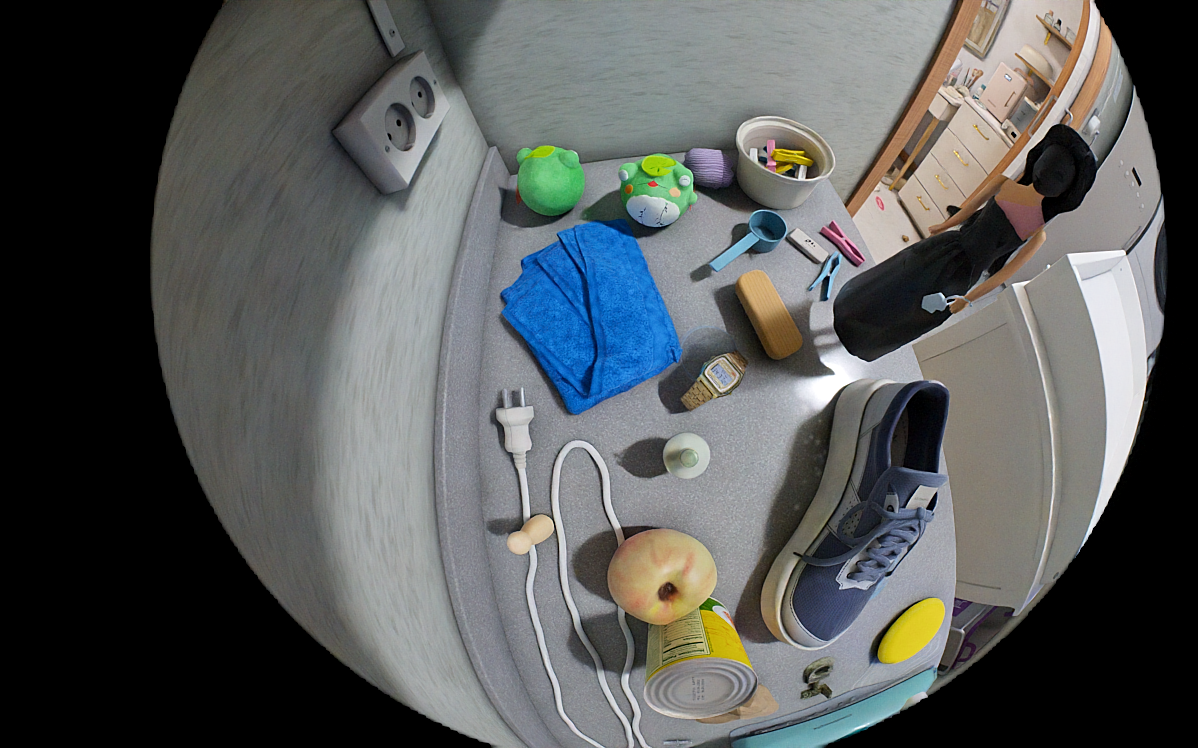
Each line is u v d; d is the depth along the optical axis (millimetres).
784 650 130
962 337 333
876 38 293
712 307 322
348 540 74
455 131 293
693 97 374
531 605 159
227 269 50
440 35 234
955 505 264
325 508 72
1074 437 101
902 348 289
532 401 270
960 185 1073
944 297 158
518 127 369
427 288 233
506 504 216
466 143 320
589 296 299
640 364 256
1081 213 600
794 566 165
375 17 132
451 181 287
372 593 63
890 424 176
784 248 361
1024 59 568
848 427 225
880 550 126
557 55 295
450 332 244
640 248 361
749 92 374
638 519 216
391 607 68
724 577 184
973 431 280
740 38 304
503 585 171
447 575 133
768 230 372
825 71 346
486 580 164
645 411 268
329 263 126
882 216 1506
